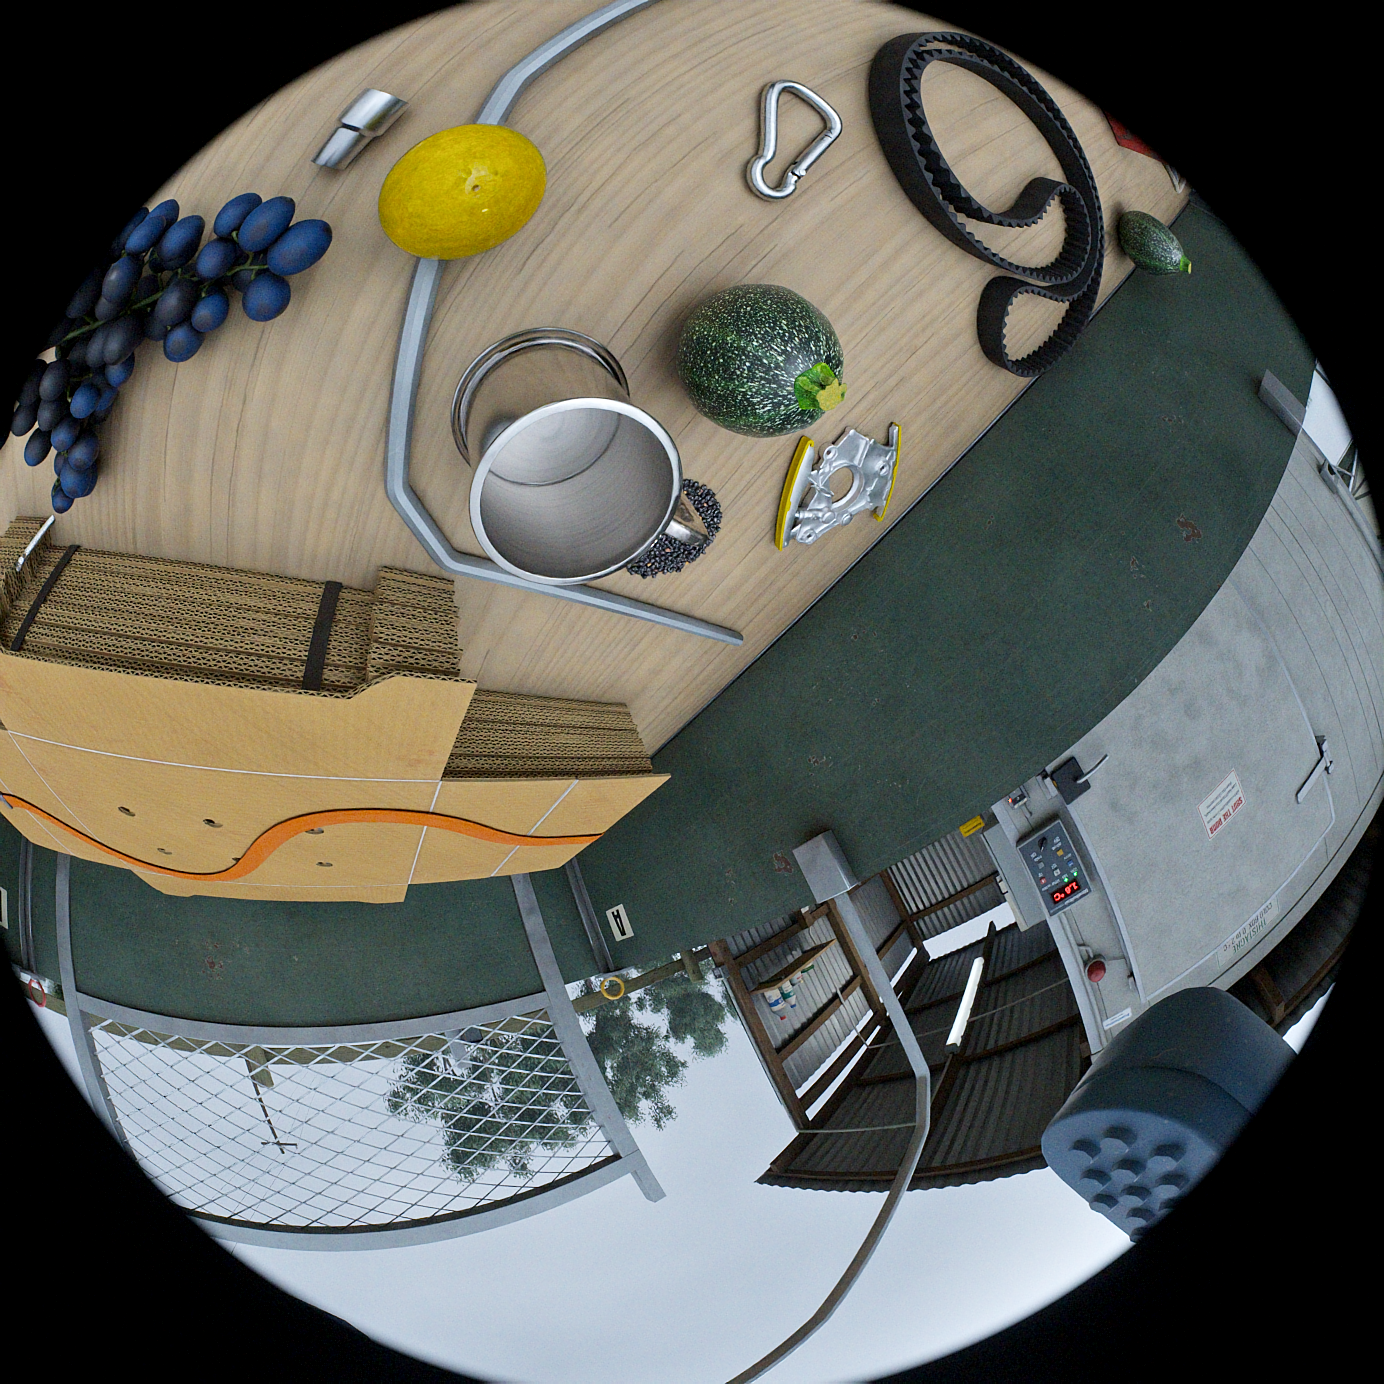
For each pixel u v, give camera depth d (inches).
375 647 7.91
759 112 2.50
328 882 14.77
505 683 15.64
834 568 17.59
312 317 3.77
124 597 3.61
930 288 7.17
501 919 25.78
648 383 8.54
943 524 14.64
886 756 15.93
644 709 21.36
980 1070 48.56
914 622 15.54
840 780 17.32
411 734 9.19
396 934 20.24
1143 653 8.43
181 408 2.96
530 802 15.02
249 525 6.31
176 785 5.91
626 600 14.14
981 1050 55.75
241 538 6.38
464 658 13.68
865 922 123.64
